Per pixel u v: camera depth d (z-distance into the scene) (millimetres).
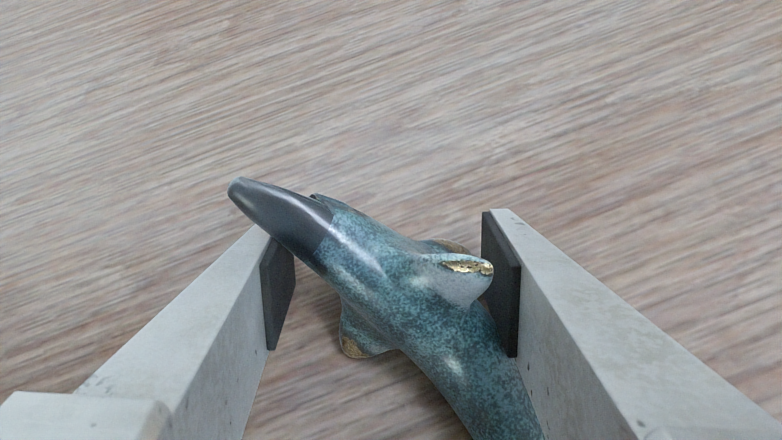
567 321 81
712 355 127
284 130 180
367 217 125
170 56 207
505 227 121
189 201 172
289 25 205
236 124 185
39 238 174
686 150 154
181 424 69
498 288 117
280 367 141
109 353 150
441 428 128
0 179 189
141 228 170
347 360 139
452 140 168
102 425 59
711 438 51
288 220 120
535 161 160
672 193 148
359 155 171
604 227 146
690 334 130
